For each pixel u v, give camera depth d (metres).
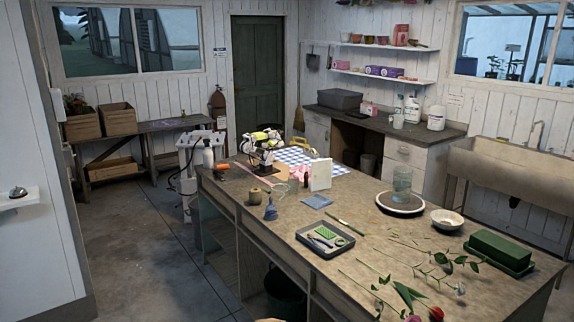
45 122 2.033
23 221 2.102
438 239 1.848
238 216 2.301
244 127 5.696
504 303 1.427
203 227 2.949
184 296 2.712
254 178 2.565
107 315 2.534
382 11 4.277
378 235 1.881
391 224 1.985
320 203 2.201
